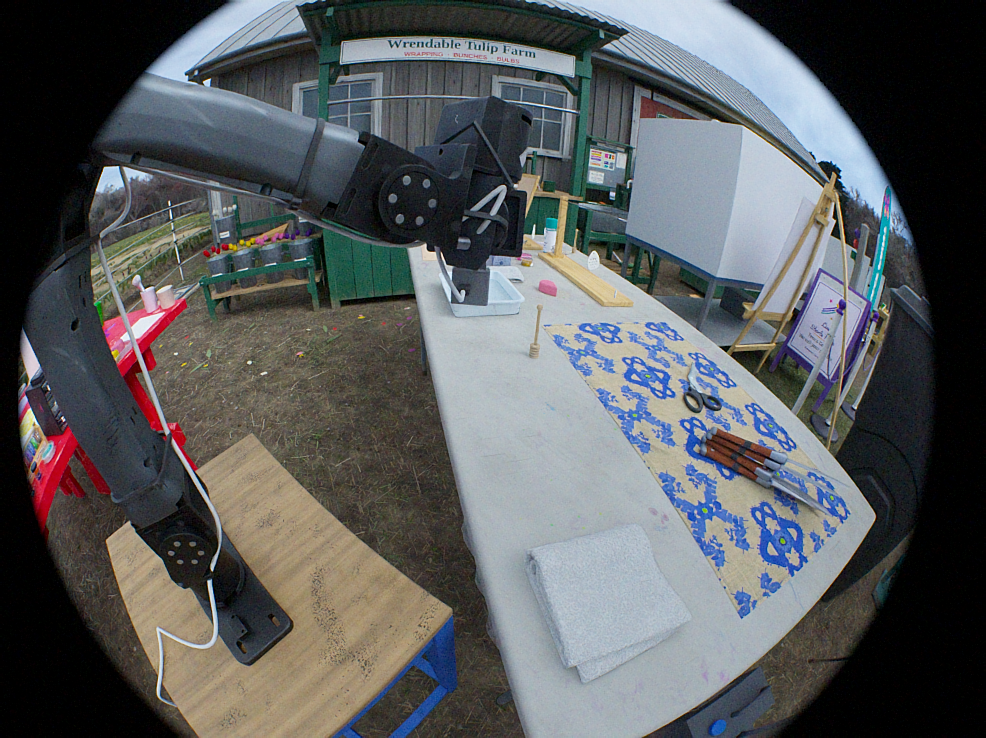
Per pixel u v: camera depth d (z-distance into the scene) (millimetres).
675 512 398
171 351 2091
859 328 1404
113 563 226
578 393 603
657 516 395
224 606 236
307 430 1534
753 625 250
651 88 3601
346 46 1451
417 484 1335
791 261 1339
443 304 889
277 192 151
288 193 155
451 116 217
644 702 210
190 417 1522
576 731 195
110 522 882
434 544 1125
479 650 829
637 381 642
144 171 119
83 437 113
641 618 269
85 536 750
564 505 413
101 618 499
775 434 519
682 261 1821
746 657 220
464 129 197
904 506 397
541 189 2829
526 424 533
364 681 219
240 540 315
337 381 1859
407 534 1150
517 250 351
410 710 659
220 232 2276
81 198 76
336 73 1655
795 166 1225
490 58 1720
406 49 1573
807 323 1872
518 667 255
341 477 1331
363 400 1737
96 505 912
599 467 465
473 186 233
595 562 318
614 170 4214
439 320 811
